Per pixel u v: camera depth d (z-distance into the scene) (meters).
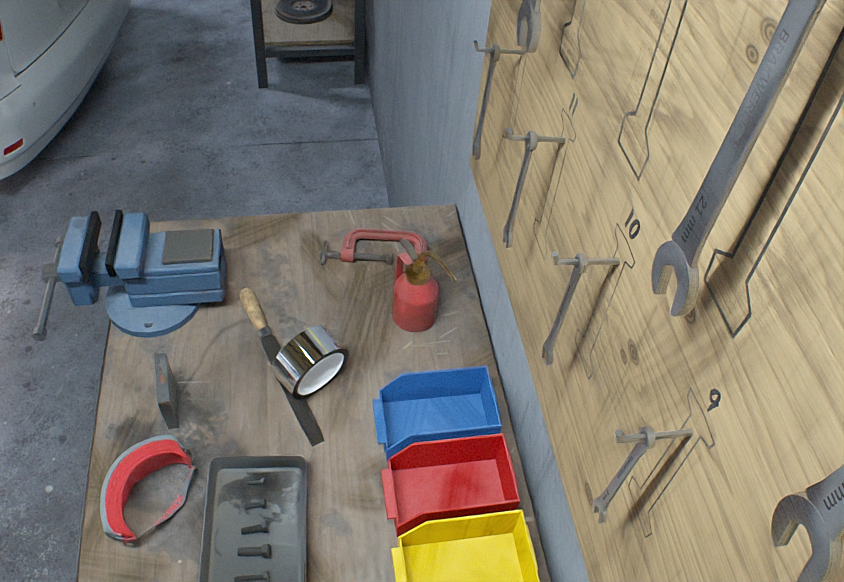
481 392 1.141
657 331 0.576
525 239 0.928
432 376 1.094
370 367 1.173
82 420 2.037
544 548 1.004
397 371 1.173
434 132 1.666
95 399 2.089
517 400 1.103
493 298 1.213
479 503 1.026
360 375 1.161
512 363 1.119
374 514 1.005
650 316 0.587
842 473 0.294
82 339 2.229
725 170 0.378
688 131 0.503
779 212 0.406
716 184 0.387
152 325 1.166
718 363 0.485
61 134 2.908
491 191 1.086
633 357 0.625
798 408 0.398
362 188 2.814
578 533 0.792
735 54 0.435
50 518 1.826
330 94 3.225
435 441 1.008
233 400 1.109
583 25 0.679
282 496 1.001
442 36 1.491
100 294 2.358
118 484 0.924
